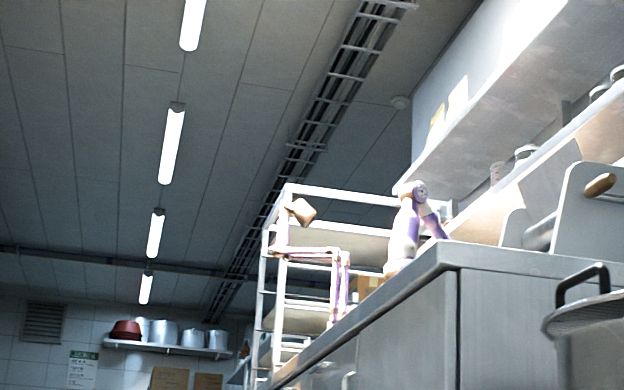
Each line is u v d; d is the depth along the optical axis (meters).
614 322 0.905
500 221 2.516
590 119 1.872
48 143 5.621
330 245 3.509
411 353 1.398
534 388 1.258
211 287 8.911
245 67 4.520
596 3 2.049
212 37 4.256
